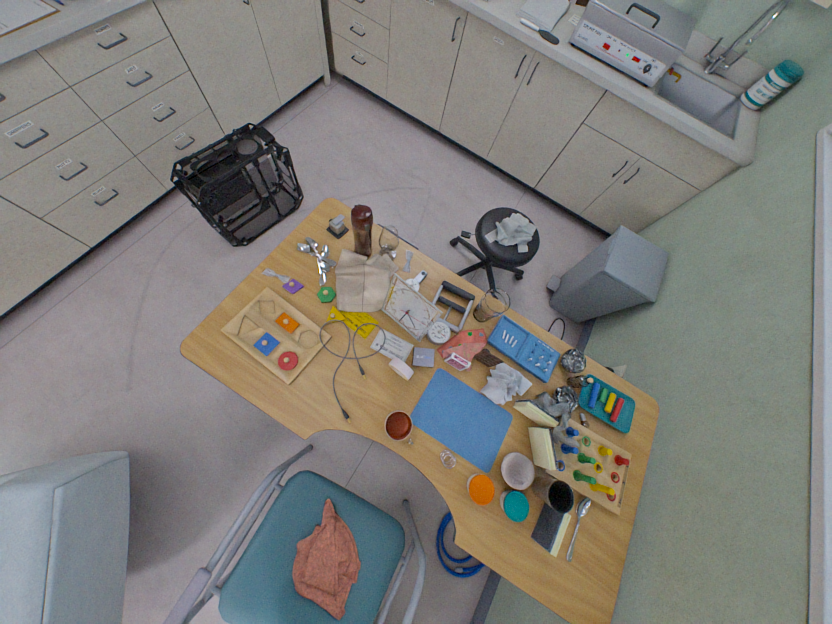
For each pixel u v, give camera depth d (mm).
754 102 1564
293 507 1023
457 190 2233
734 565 693
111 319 1553
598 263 1587
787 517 661
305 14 1884
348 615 950
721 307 1125
